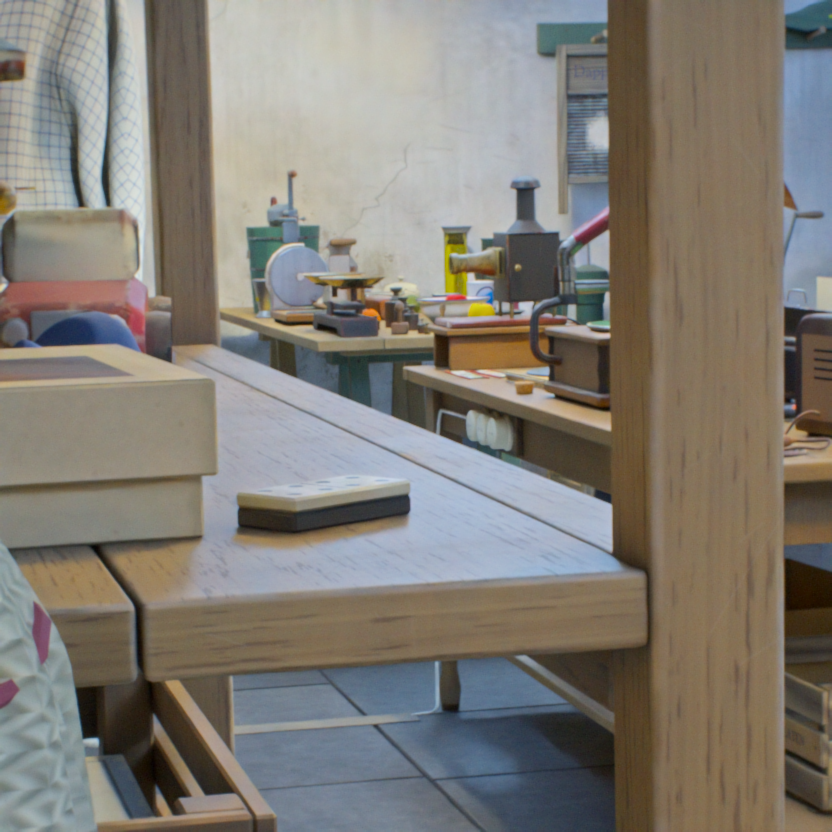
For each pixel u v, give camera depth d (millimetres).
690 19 524
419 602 530
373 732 5169
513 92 8166
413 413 7689
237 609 521
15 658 397
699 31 524
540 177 8228
